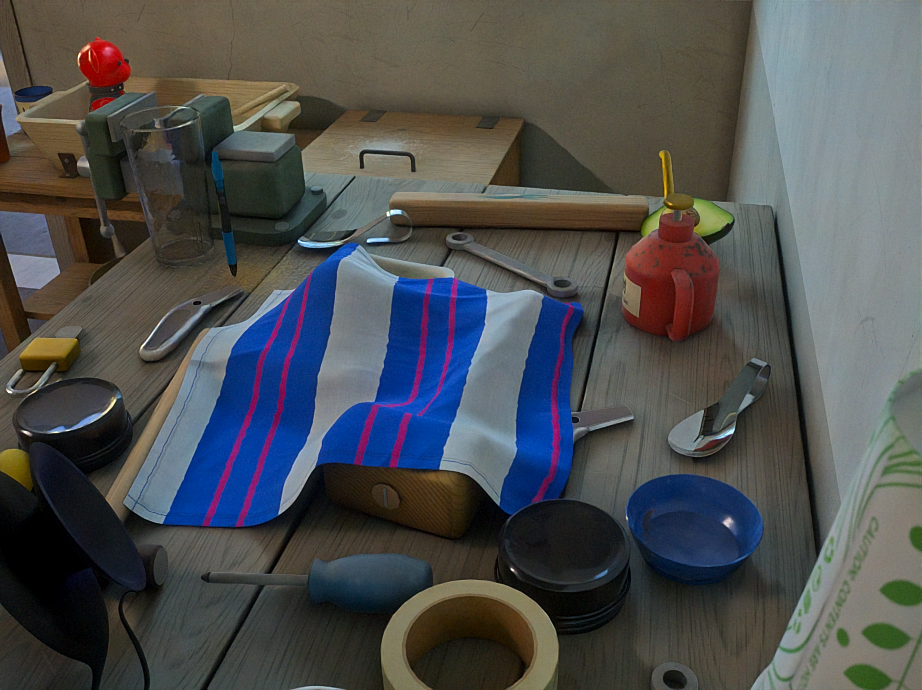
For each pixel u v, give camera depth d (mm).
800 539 620
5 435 738
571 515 591
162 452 690
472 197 1056
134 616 573
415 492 610
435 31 2097
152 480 667
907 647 180
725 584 587
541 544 569
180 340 854
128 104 1063
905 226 491
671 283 820
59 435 674
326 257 1006
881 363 513
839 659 196
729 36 1955
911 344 456
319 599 565
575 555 561
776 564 601
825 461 642
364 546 624
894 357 486
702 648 544
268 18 2171
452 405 692
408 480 607
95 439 688
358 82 2204
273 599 584
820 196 786
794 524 633
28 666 540
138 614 574
